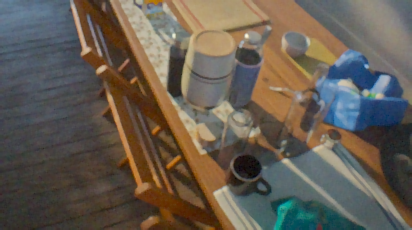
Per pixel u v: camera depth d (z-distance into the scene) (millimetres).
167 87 1082
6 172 1537
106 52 1454
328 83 1136
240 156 831
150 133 1146
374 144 965
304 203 747
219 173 871
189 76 926
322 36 1422
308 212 700
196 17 1452
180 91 1071
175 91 1069
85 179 1569
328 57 1301
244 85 1006
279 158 919
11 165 1574
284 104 1092
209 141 921
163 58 1235
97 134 1800
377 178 865
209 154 919
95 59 1180
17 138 1712
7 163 1579
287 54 1287
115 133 1818
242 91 1019
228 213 776
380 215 770
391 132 992
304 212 699
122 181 1583
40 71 2146
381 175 873
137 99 1216
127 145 904
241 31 1409
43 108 1903
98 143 1753
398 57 2189
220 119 1025
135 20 1411
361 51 2472
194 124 1002
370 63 2405
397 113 994
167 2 1545
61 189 1508
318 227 666
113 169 1633
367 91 1151
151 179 882
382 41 2300
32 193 1469
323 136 984
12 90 1985
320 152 938
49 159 1635
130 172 1629
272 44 1352
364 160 917
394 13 2181
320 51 1329
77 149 1707
